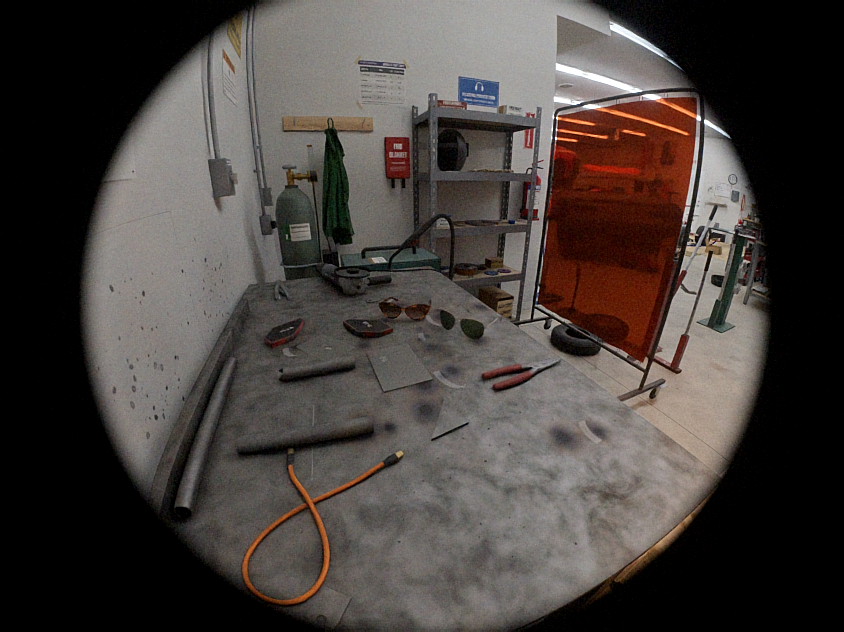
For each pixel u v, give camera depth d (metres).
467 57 2.071
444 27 1.940
